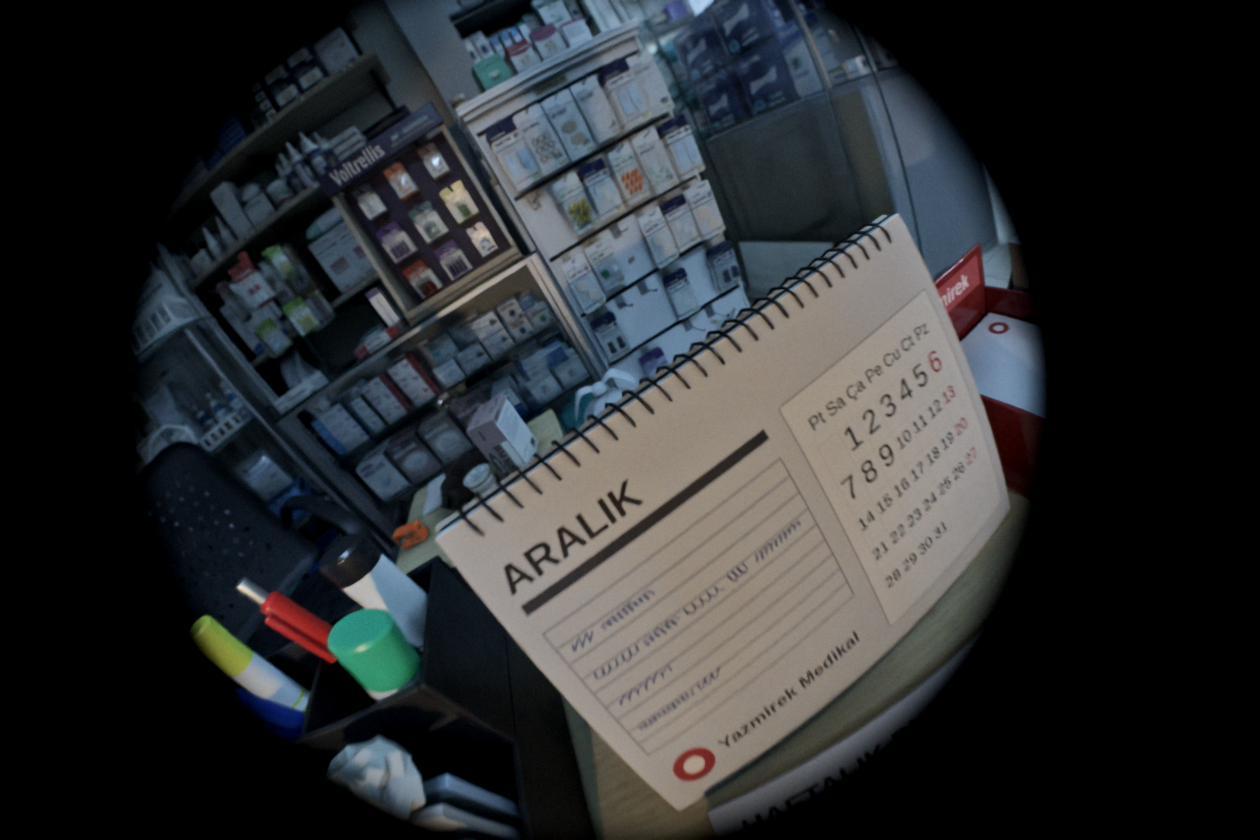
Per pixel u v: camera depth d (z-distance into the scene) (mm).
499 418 926
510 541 113
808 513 127
